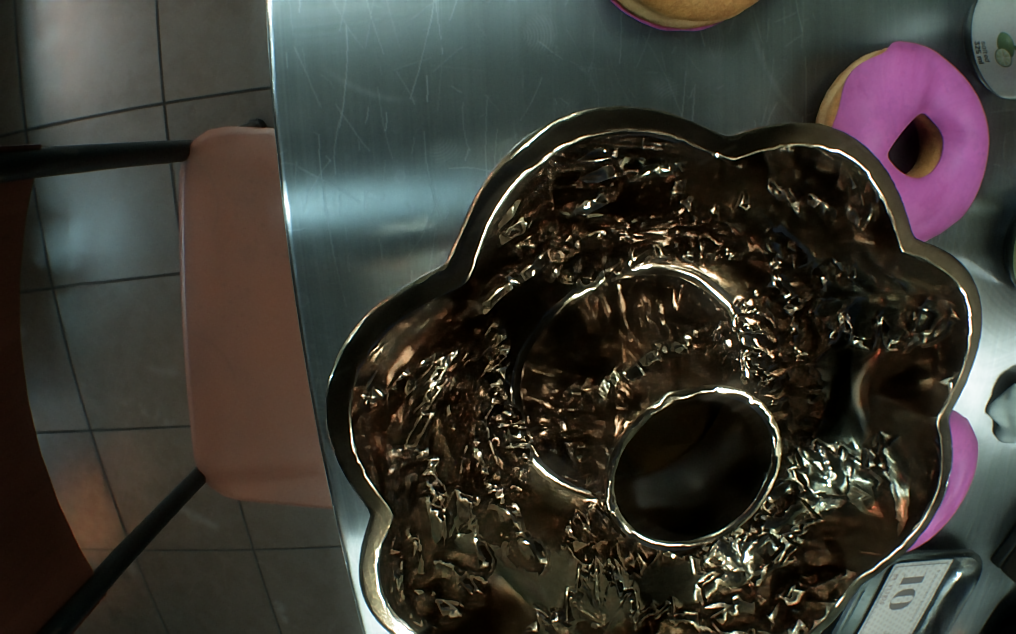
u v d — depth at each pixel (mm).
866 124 235
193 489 590
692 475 277
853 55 262
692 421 313
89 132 875
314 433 615
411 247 269
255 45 875
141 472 1080
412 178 259
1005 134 283
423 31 240
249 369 585
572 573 290
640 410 213
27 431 374
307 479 630
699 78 259
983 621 421
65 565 397
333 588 1212
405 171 258
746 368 301
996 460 358
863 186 196
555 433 276
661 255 276
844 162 191
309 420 610
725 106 264
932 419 224
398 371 221
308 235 261
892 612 387
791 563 282
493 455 290
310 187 255
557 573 287
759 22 253
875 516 261
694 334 251
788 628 262
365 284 271
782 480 294
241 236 544
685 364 225
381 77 244
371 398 215
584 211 232
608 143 184
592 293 277
